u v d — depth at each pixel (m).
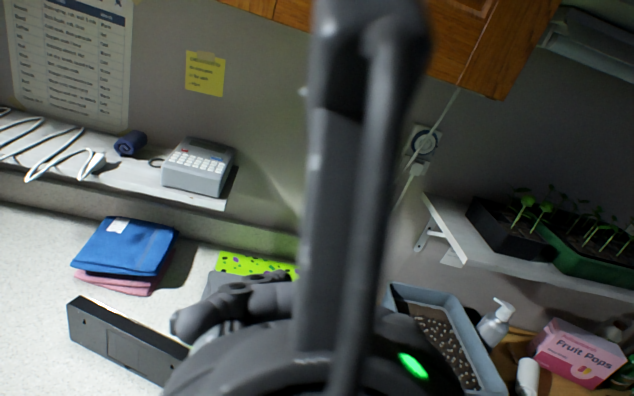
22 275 0.636
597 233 0.826
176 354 0.502
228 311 0.087
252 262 0.857
